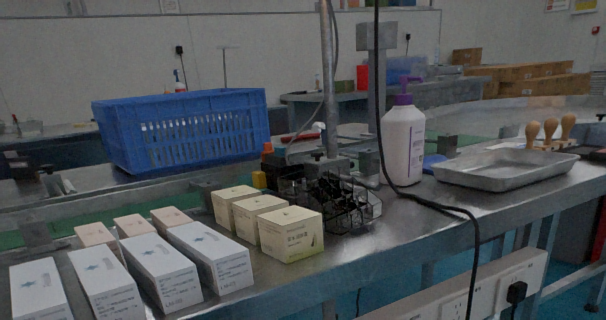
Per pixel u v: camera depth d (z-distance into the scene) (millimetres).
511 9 7637
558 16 7307
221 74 2956
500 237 2065
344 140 1365
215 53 2883
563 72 4961
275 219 546
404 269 608
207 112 1117
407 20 3575
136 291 431
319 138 1437
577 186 776
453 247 650
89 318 462
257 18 2938
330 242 606
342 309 1978
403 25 3574
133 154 1065
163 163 1112
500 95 4659
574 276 1609
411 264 612
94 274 451
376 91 743
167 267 453
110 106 1014
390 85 3237
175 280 449
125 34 2574
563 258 2240
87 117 2636
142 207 831
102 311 420
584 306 1831
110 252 505
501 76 4579
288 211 572
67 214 753
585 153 957
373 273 577
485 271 872
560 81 4581
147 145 1074
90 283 431
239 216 623
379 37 1255
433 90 3199
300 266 542
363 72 2919
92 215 807
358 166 1012
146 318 448
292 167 799
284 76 3200
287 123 2638
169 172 1119
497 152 938
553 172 801
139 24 2592
